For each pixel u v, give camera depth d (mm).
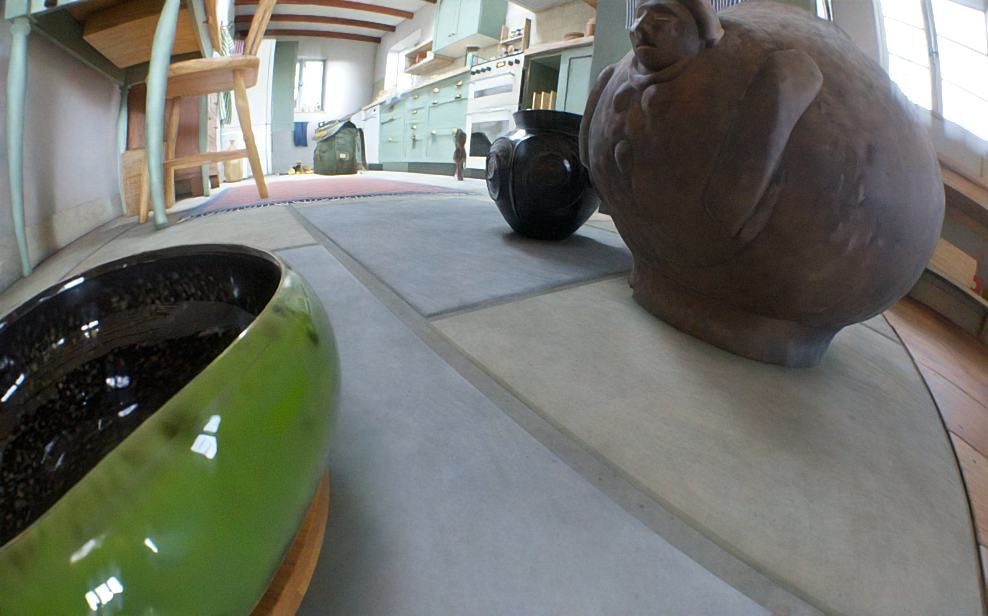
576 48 1489
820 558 71
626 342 206
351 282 255
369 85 4822
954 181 399
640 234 217
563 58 1570
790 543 80
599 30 702
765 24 104
